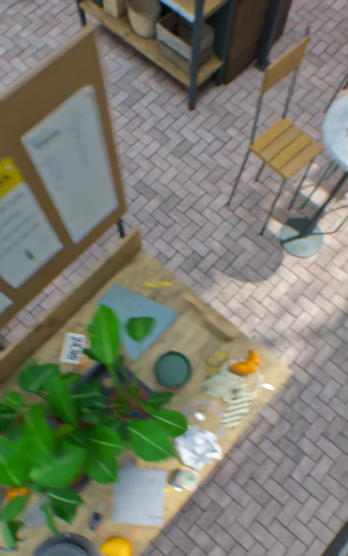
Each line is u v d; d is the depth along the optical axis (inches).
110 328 25.71
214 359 40.13
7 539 26.74
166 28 78.67
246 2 71.87
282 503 66.89
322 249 78.90
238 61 84.59
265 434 69.66
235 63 84.19
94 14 84.23
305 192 82.08
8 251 25.53
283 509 66.63
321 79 89.61
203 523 65.78
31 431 21.96
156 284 41.90
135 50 90.18
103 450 24.43
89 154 25.05
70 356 39.74
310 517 66.45
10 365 37.27
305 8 94.69
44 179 23.39
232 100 87.45
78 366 39.59
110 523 36.08
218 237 78.97
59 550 34.12
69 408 23.19
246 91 88.13
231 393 39.04
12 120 18.82
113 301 41.28
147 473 36.44
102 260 37.34
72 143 23.11
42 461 20.35
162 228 79.23
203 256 77.85
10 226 23.96
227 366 39.95
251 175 82.79
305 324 74.91
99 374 39.27
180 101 86.98
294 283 77.16
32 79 18.11
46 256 29.53
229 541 65.20
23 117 19.20
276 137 63.24
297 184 82.52
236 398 38.70
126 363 39.80
